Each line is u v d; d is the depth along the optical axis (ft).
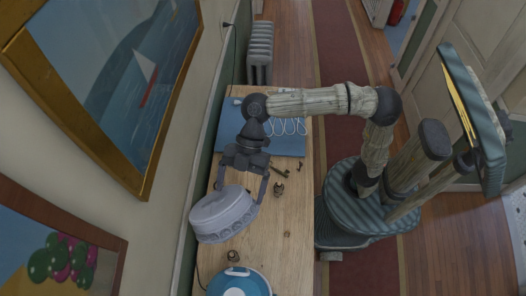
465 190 5.998
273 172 3.419
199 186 3.129
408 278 5.067
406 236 5.581
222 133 3.659
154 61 1.614
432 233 5.570
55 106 0.791
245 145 1.985
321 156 6.723
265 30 6.093
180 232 2.432
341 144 6.901
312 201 3.207
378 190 3.286
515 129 3.571
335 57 8.737
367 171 2.810
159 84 1.734
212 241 1.942
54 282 0.761
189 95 2.564
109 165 1.188
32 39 0.626
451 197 6.026
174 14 1.824
